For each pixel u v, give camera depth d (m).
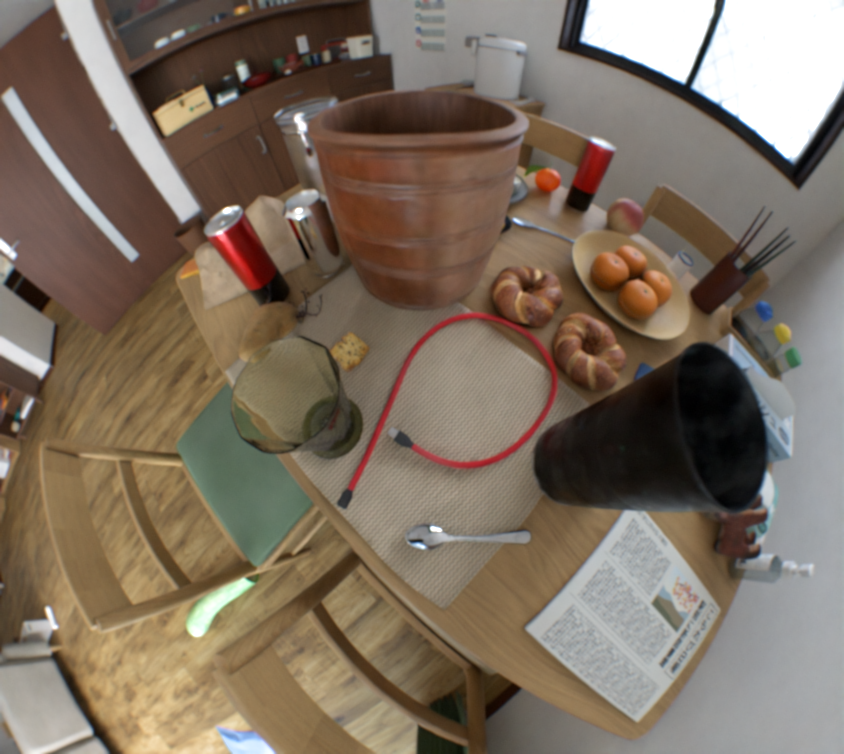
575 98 0.792
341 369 0.334
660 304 0.352
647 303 0.322
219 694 0.553
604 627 0.208
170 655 0.589
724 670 0.181
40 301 1.473
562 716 0.391
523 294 0.342
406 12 0.758
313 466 0.287
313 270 0.375
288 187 1.368
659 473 0.113
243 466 0.531
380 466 0.289
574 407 0.311
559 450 0.226
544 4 0.461
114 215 0.890
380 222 0.223
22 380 0.824
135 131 0.628
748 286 0.403
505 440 0.299
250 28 0.608
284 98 0.921
